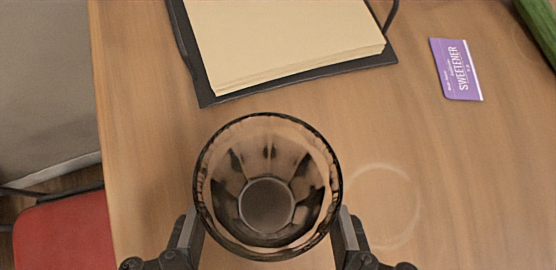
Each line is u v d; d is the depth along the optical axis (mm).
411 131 210
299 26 217
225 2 234
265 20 224
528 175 174
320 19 212
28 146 879
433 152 204
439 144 202
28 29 432
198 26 241
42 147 911
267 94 245
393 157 214
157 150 270
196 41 258
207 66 237
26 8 386
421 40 205
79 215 615
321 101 232
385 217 215
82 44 506
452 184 199
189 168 261
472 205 193
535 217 172
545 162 168
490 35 182
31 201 1222
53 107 701
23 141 839
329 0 209
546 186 168
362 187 221
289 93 240
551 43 143
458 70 193
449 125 199
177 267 141
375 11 218
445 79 198
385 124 216
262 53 225
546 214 167
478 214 191
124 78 283
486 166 189
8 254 1249
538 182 171
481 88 189
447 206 200
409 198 210
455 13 193
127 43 285
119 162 280
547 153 167
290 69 226
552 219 165
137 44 282
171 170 266
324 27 211
